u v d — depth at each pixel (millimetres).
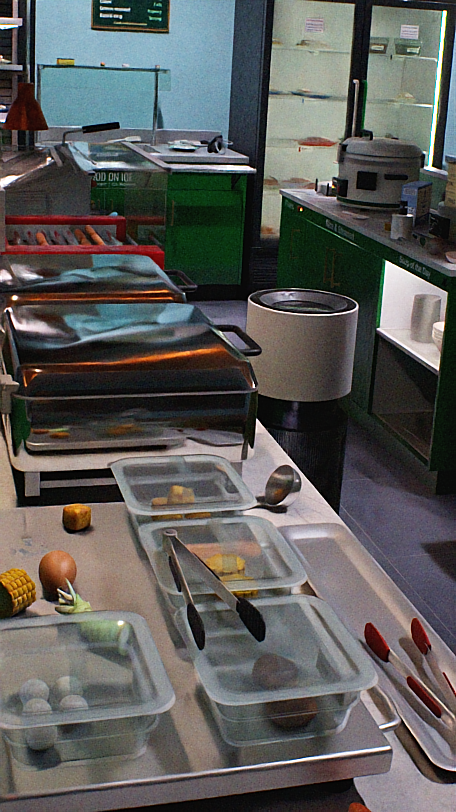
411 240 3991
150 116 6634
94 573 1268
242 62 6409
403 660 1226
